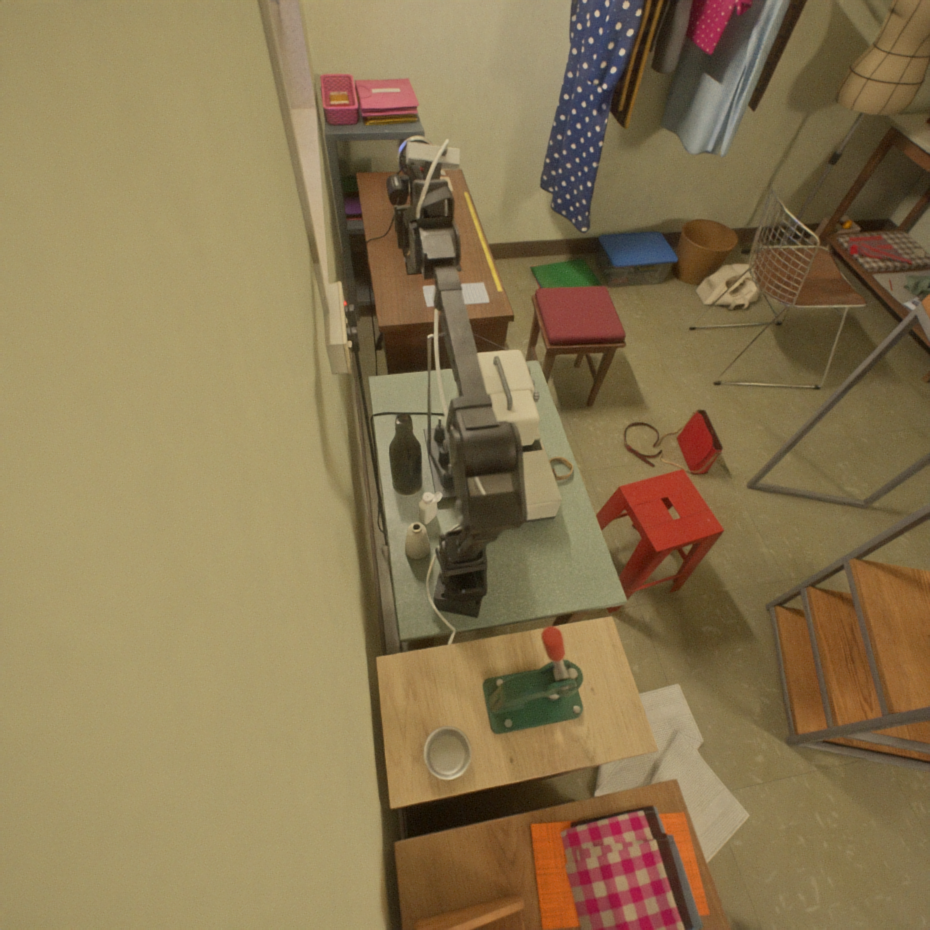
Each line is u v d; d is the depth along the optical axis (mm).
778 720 1719
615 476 2227
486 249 1801
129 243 197
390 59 2157
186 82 299
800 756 1663
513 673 1014
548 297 2160
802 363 2680
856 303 2188
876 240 3064
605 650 1059
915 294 2827
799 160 2875
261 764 276
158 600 183
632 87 2065
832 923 1436
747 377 2602
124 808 147
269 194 555
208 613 229
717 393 2530
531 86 2334
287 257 633
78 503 143
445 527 1206
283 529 408
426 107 2327
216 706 224
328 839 429
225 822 218
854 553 1529
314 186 1612
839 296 2202
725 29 2075
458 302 765
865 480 2285
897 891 1483
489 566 1158
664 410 2451
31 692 117
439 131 2419
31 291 135
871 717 1496
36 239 140
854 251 2987
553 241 3003
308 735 403
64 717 127
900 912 1457
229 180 376
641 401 2475
